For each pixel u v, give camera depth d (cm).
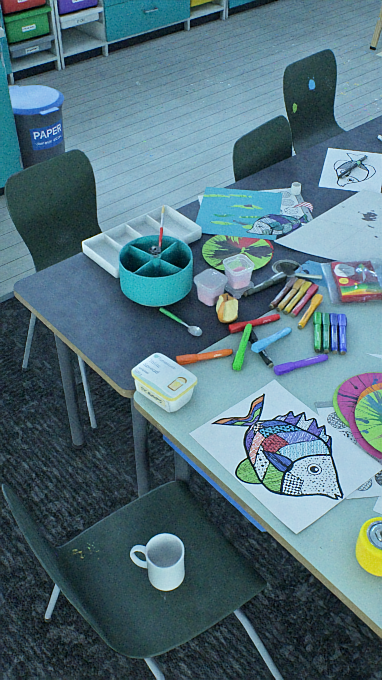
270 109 416.5
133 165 369.2
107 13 458.6
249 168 244.1
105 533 164.9
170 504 170.6
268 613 191.1
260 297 187.3
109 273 195.3
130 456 229.9
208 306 184.7
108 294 188.6
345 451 149.4
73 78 450.0
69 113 413.8
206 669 180.5
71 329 178.4
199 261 199.2
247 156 241.7
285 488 142.6
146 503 170.6
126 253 188.6
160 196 346.8
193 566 159.2
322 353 171.5
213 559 160.3
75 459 229.1
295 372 166.8
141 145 385.1
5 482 222.7
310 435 152.6
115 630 146.2
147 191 350.3
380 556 124.1
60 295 188.3
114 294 188.5
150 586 155.9
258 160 246.9
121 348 173.1
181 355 169.0
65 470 225.9
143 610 151.6
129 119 408.0
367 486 142.9
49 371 258.6
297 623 189.1
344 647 184.5
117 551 161.9
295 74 285.4
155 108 418.3
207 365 168.7
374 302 185.6
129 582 156.5
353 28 510.8
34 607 192.7
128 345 173.9
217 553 161.4
